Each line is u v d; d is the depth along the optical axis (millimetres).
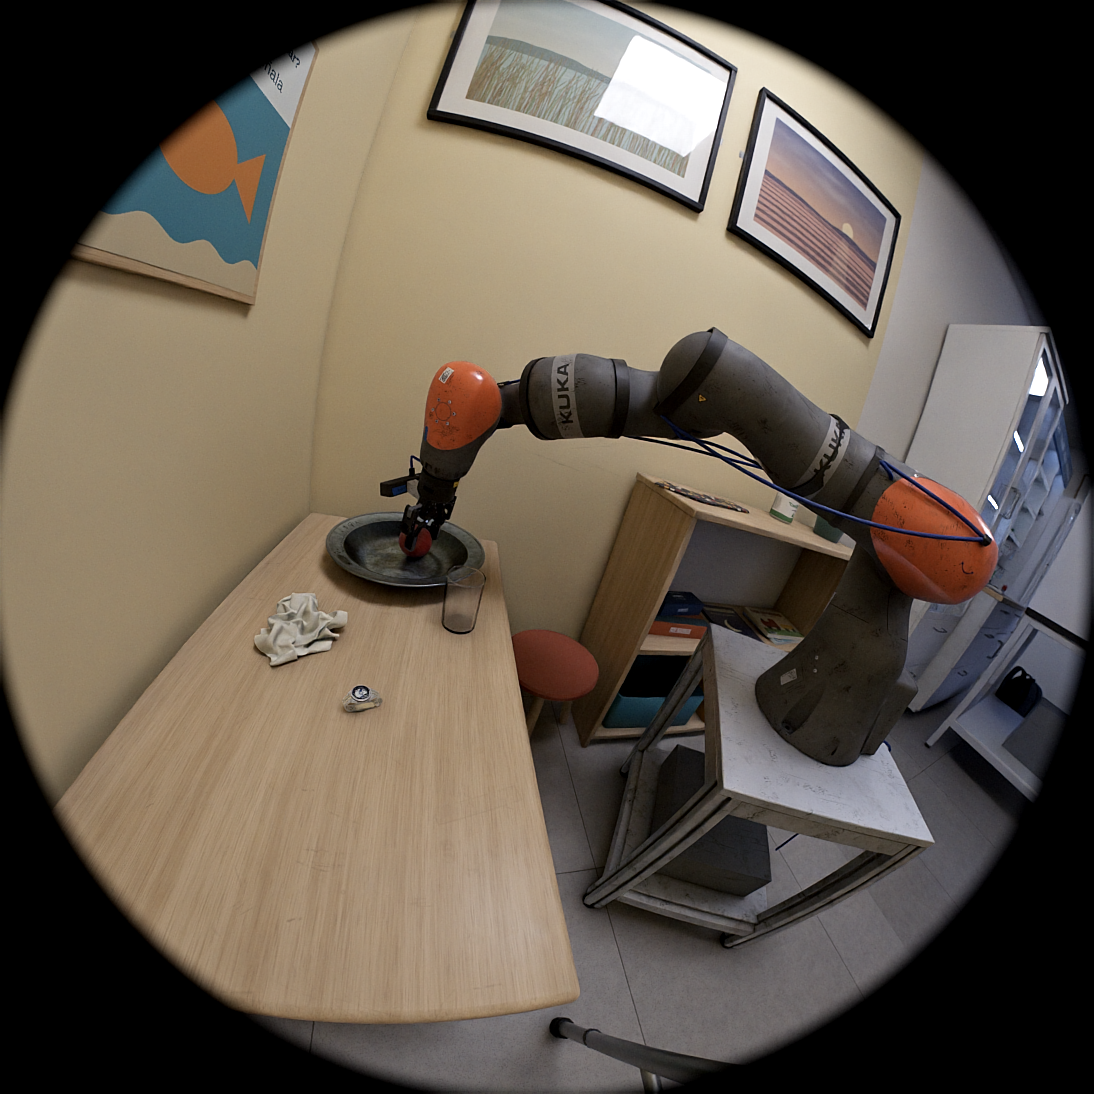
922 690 1341
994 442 771
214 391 379
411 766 342
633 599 911
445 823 293
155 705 267
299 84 233
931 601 329
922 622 1048
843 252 742
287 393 605
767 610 1303
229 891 164
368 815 275
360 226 596
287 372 579
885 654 377
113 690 244
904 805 332
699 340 388
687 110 532
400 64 411
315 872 209
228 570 505
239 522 525
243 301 362
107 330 182
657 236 709
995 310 888
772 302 818
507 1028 336
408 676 464
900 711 406
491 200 622
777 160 602
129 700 267
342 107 348
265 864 196
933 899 519
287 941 152
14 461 126
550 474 958
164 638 341
